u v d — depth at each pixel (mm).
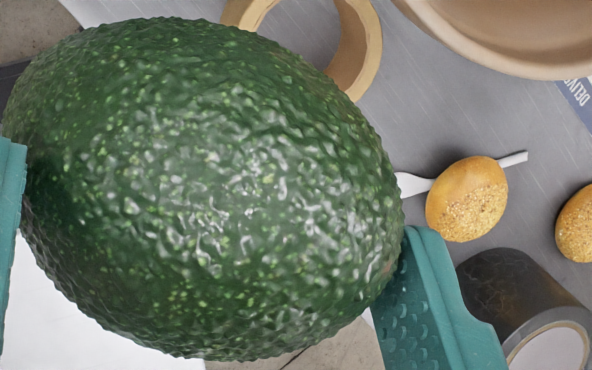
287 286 129
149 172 127
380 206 136
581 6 486
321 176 130
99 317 145
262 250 127
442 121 582
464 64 568
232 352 141
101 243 131
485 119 593
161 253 127
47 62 152
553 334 571
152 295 131
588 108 618
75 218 133
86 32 159
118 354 684
